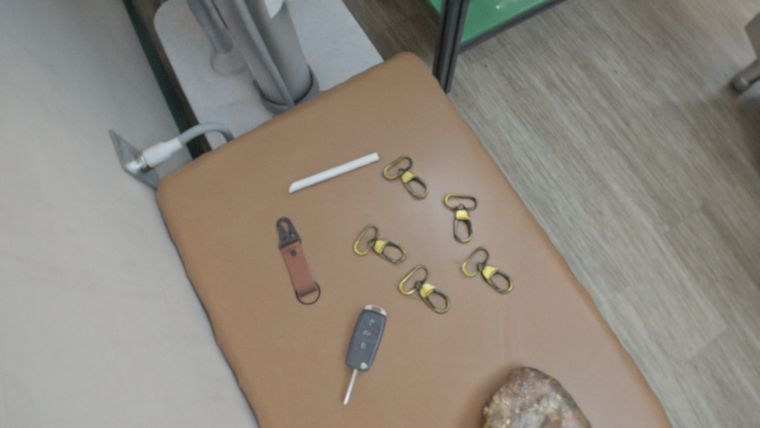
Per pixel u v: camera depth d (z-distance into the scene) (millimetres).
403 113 631
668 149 1112
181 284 568
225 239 581
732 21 1234
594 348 532
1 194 307
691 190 1078
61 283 328
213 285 566
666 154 1108
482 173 603
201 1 819
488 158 615
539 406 475
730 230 1045
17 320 260
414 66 657
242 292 560
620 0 1257
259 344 541
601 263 1030
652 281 1014
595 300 1005
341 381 524
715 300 995
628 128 1132
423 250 568
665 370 953
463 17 869
